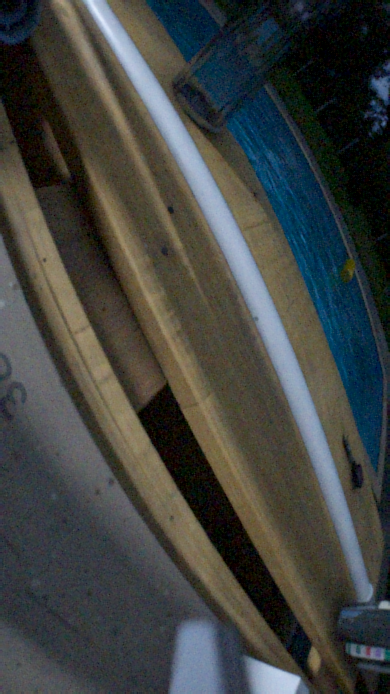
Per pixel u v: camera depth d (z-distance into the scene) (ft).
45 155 0.935
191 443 1.139
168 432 1.074
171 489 0.475
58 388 0.337
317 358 1.084
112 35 0.670
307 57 40.112
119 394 0.452
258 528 0.632
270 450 0.708
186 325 0.600
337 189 22.049
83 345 0.427
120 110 0.619
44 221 0.418
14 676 0.187
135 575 0.337
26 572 0.244
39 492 0.285
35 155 0.902
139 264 0.548
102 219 0.538
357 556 0.949
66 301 0.421
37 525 0.272
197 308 0.638
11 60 0.859
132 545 0.348
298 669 0.583
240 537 1.197
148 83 0.705
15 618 0.216
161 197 0.645
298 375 0.840
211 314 0.668
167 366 0.590
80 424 0.346
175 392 0.608
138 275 0.543
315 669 0.774
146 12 0.932
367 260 23.848
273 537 0.638
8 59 0.848
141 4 0.928
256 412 0.702
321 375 1.077
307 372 0.980
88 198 0.539
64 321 0.412
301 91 42.022
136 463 0.442
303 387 0.846
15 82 0.866
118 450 0.426
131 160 0.603
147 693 0.280
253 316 0.818
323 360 1.132
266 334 0.818
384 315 23.780
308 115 29.623
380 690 7.324
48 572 0.262
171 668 0.319
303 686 0.283
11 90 0.849
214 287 0.702
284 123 14.829
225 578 0.502
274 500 0.674
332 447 1.014
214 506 1.138
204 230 0.736
